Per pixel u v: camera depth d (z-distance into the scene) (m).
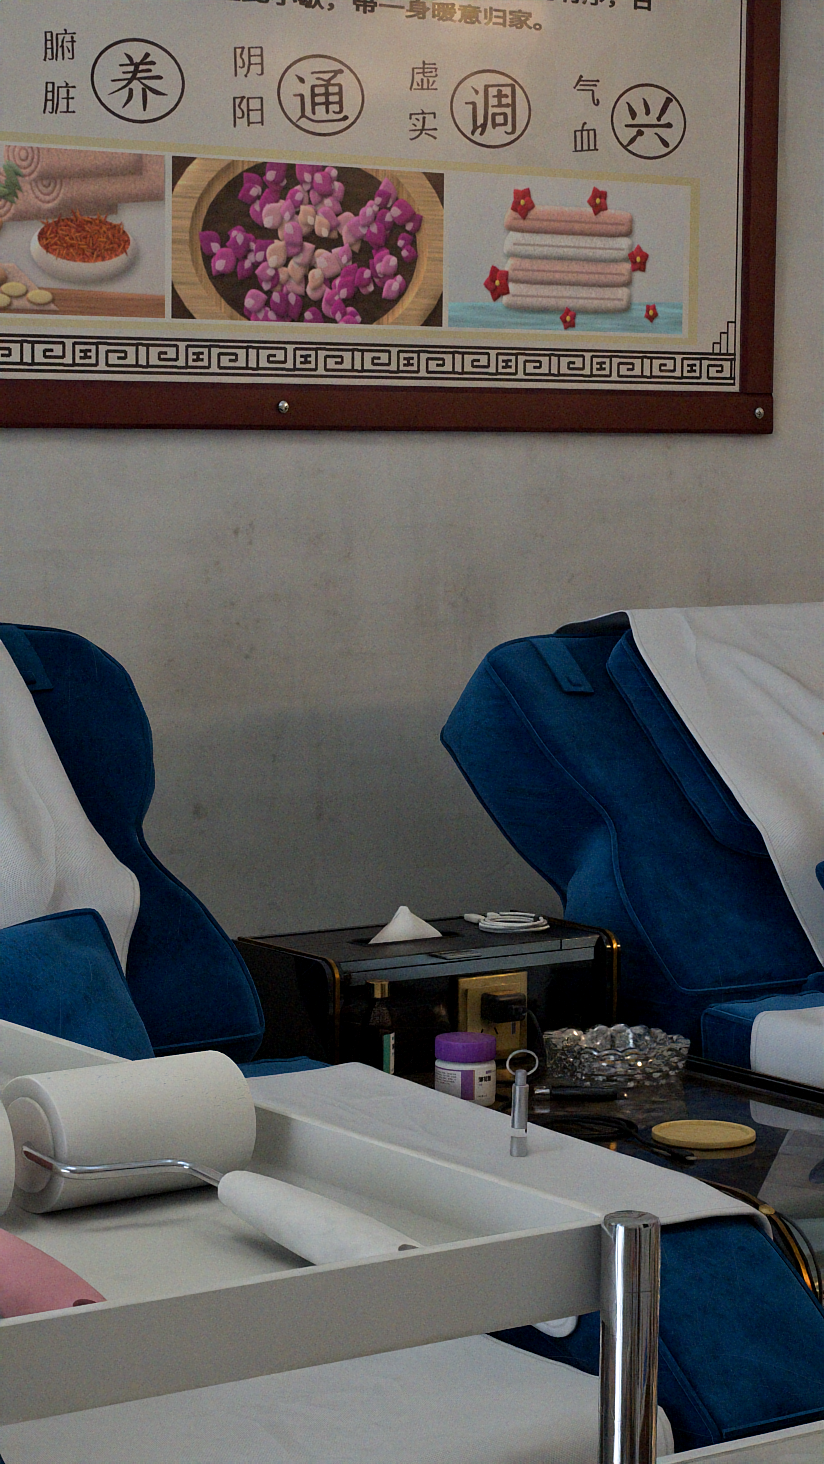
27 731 3.066
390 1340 1.157
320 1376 2.421
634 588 4.185
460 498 4.013
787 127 4.271
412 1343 1.164
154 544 3.764
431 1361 2.442
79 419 3.674
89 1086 1.335
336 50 3.842
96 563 3.721
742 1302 2.458
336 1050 3.131
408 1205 1.321
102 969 2.859
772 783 3.543
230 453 3.814
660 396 4.163
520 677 3.602
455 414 3.977
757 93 4.215
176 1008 3.030
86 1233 1.305
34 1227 1.314
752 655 3.688
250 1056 3.071
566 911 3.550
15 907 2.935
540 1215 1.251
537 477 4.079
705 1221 2.519
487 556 4.044
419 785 4.012
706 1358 2.399
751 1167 2.813
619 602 4.173
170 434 3.764
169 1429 2.276
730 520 4.270
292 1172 1.389
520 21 3.994
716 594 4.266
